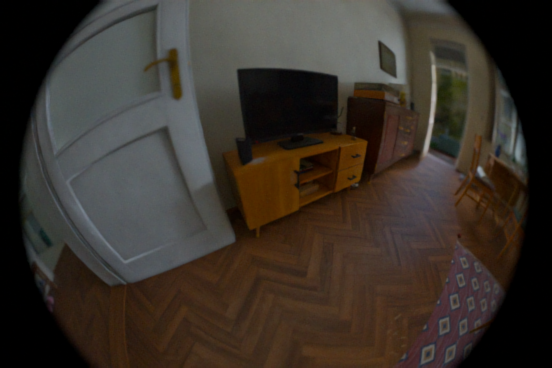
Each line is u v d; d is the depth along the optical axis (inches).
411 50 50.58
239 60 27.88
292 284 26.98
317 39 31.37
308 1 21.60
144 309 18.86
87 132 9.70
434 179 52.79
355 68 42.47
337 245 33.82
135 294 21.34
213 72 26.96
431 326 9.32
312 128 37.06
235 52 26.27
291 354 14.88
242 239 38.43
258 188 29.02
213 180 28.39
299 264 30.90
